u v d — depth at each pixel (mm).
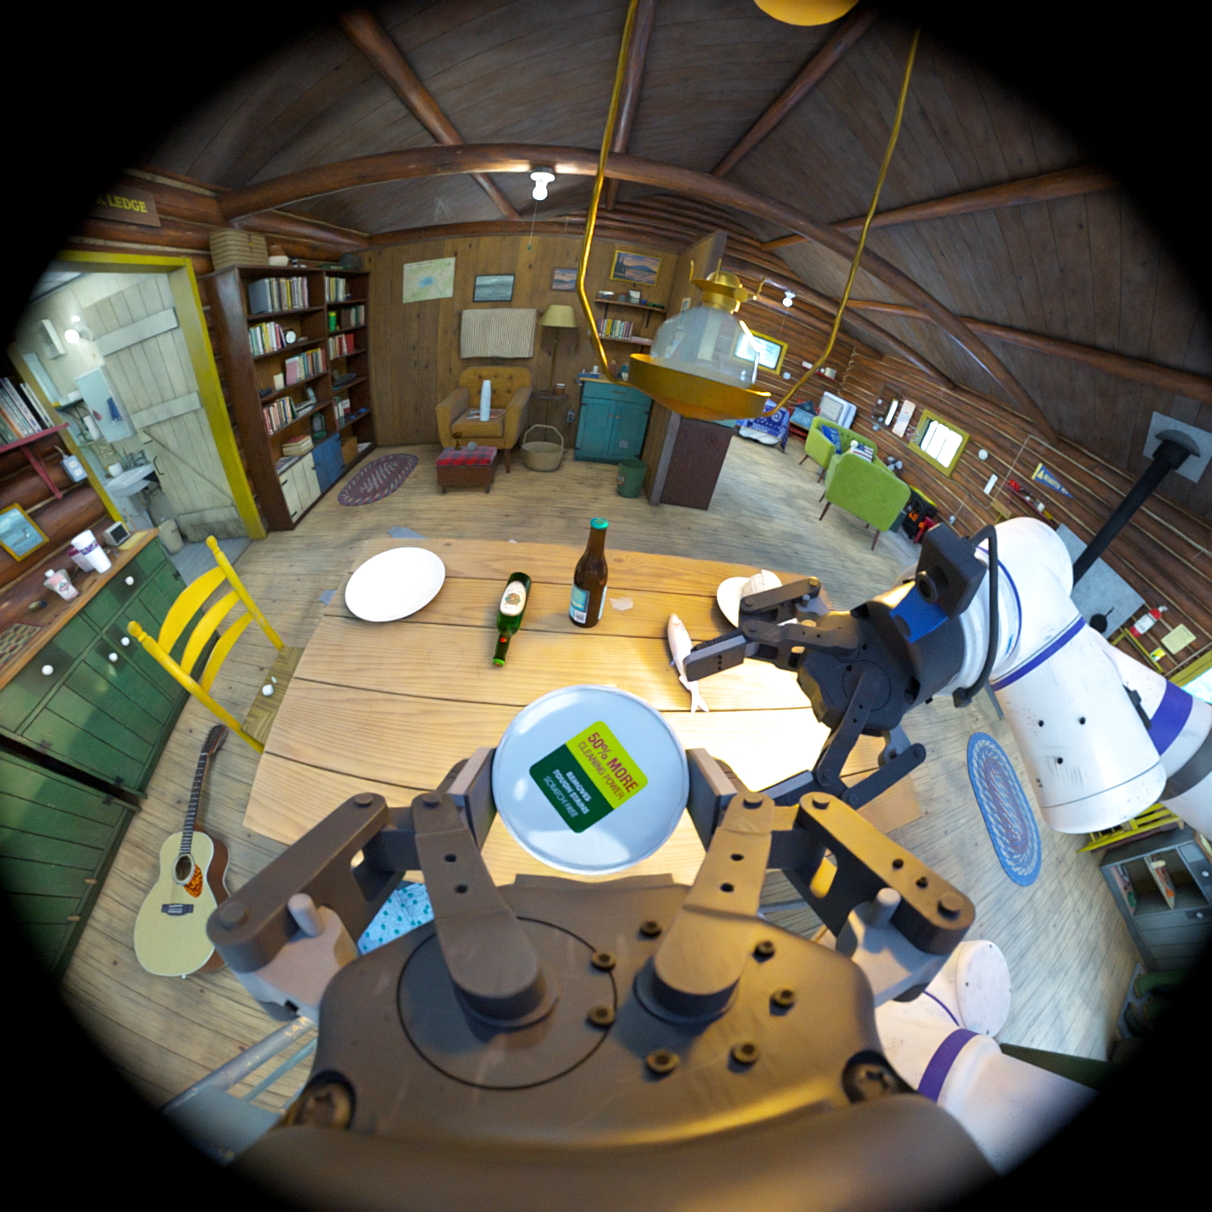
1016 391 1444
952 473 3312
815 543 3003
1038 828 1181
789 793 153
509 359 2697
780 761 671
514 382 2736
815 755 689
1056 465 1745
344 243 1415
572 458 3265
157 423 934
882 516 3016
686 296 1917
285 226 825
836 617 200
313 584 1696
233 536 1806
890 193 1107
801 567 2647
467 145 646
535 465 2923
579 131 1178
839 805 77
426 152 620
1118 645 1230
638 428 3010
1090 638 106
